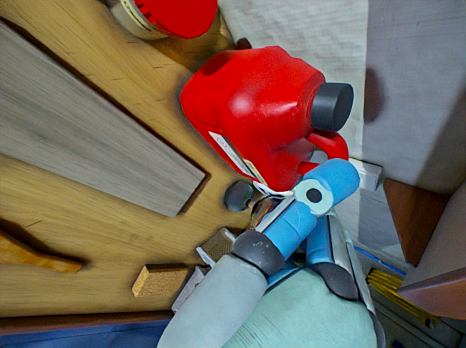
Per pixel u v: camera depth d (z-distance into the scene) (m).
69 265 0.310
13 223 0.256
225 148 0.368
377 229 0.755
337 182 0.072
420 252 0.363
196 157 0.419
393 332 1.609
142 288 0.410
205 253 0.500
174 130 0.363
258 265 0.058
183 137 0.381
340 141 0.273
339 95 0.201
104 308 0.396
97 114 0.262
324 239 0.068
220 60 0.314
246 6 0.308
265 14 0.300
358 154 0.447
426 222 0.382
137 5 0.190
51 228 0.286
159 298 0.496
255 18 0.316
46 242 0.288
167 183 0.373
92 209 0.315
